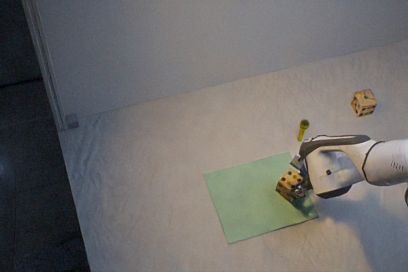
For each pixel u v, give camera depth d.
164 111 2.286
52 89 2.027
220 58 2.234
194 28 2.055
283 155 2.207
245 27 2.136
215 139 2.233
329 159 1.771
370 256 2.023
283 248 2.023
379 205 2.125
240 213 2.077
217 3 1.991
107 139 2.210
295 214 2.086
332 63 2.449
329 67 2.437
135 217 2.055
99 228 2.028
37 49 1.842
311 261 2.004
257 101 2.332
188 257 1.990
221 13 2.037
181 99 2.319
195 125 2.261
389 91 2.389
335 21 2.276
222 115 2.290
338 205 2.117
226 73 2.322
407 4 2.335
